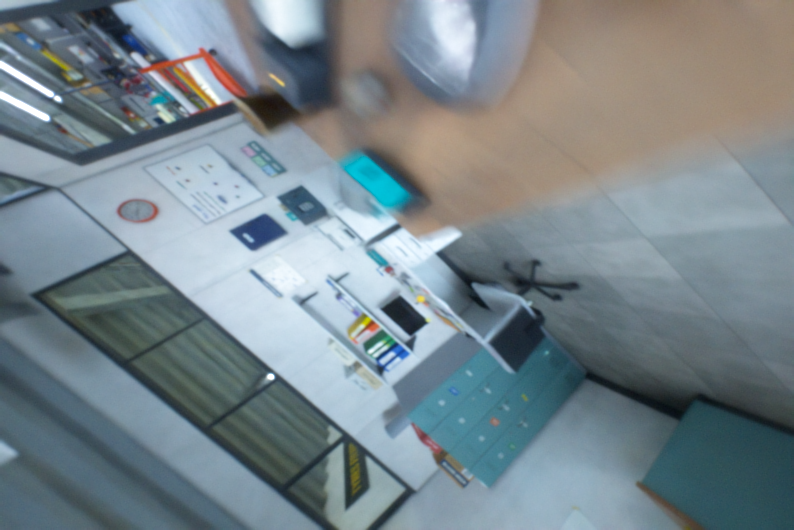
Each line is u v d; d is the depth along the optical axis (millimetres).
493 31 152
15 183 3212
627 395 2103
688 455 1284
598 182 199
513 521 1772
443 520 2011
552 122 188
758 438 1209
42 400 1731
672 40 121
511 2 145
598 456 1843
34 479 1389
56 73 6973
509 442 2127
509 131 220
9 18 1109
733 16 105
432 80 202
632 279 1201
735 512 1059
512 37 165
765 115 118
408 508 2242
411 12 172
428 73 199
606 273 1290
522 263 1791
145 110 8548
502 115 213
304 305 2228
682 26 116
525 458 2094
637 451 1751
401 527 2132
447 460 2093
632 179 865
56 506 1369
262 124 407
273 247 2358
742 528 1017
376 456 2298
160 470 1873
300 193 2162
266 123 411
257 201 2389
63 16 6081
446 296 2661
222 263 2228
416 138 321
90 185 2073
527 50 165
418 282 1924
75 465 1568
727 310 986
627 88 145
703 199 768
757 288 852
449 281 2765
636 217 957
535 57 165
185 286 2130
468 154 277
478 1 141
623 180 888
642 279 1160
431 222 494
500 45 163
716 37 112
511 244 1703
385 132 361
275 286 2306
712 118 131
